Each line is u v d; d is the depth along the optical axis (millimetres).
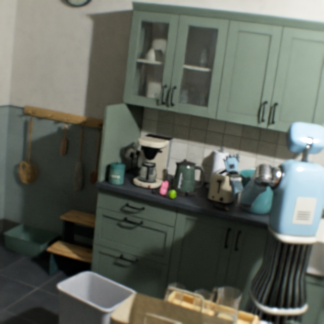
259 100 3211
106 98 4022
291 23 3022
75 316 2772
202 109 3366
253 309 2614
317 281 3017
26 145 4422
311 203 2435
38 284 3781
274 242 2518
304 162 2467
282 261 2487
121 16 3843
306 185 2412
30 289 3690
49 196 4420
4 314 3308
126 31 3850
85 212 4169
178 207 3258
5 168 4562
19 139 4441
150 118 3893
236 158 3207
